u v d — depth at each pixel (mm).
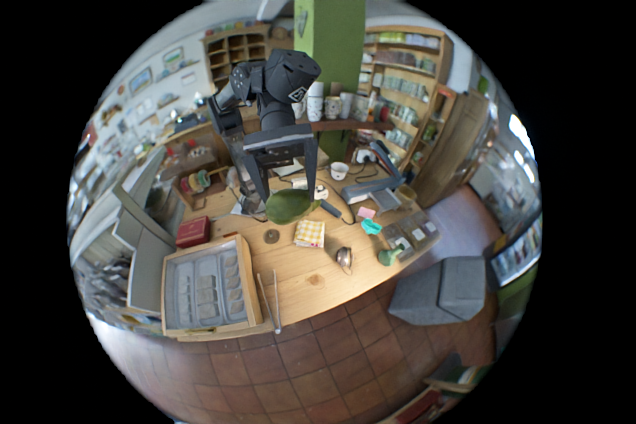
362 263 487
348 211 633
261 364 766
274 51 101
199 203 640
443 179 1303
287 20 1132
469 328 665
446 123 971
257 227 577
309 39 390
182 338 289
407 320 892
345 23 288
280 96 154
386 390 551
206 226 532
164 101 1555
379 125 718
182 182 497
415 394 418
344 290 431
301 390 637
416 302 712
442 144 1149
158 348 606
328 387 650
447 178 1241
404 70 1179
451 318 482
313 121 620
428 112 1120
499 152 1175
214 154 1536
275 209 190
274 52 102
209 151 1383
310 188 215
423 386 451
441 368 492
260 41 1475
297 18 310
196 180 559
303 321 1000
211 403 405
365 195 636
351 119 686
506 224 1370
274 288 435
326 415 458
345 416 430
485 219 1659
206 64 1310
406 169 1967
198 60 1289
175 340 737
